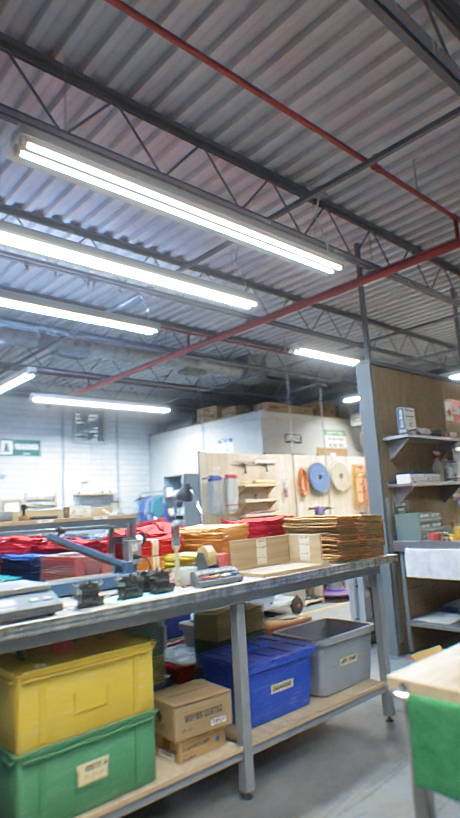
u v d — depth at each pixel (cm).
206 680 283.9
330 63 303.8
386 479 471.4
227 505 661.8
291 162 387.8
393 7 221.6
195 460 997.9
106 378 796.4
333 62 303.2
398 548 457.1
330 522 306.7
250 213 372.9
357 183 419.5
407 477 462.0
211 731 242.4
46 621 187.5
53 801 189.7
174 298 515.3
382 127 353.7
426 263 573.5
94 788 200.0
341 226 485.4
